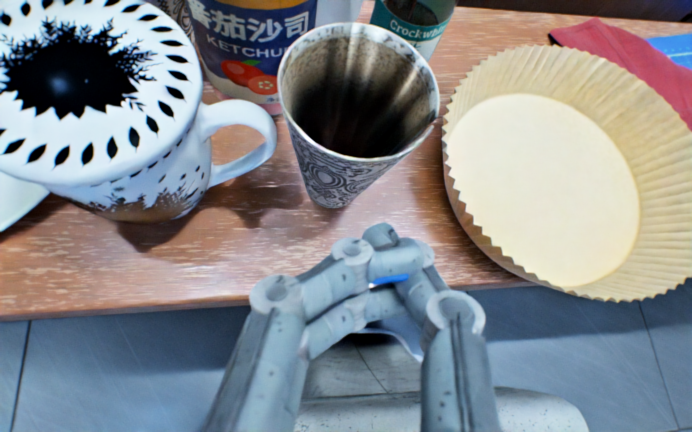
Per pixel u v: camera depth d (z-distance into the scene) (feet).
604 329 3.901
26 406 2.933
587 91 1.025
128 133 0.464
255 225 0.833
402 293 0.410
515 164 0.989
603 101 1.022
